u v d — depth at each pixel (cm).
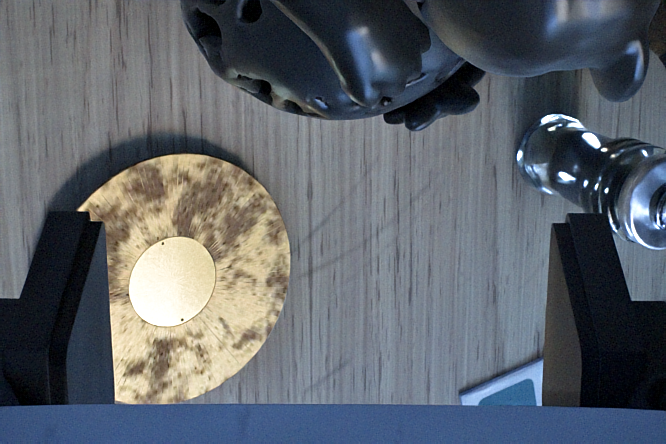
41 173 60.3
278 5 50.7
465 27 45.1
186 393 64.3
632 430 17.4
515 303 71.5
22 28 58.6
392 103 56.2
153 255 62.1
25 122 59.6
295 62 54.0
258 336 65.0
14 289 61.0
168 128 62.1
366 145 66.1
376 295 68.2
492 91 68.1
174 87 61.8
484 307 70.8
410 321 69.3
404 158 67.1
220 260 63.4
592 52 44.9
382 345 69.0
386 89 52.3
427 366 70.3
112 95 60.8
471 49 45.8
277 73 54.5
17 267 60.9
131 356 62.8
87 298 23.1
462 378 71.2
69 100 60.1
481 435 17.3
